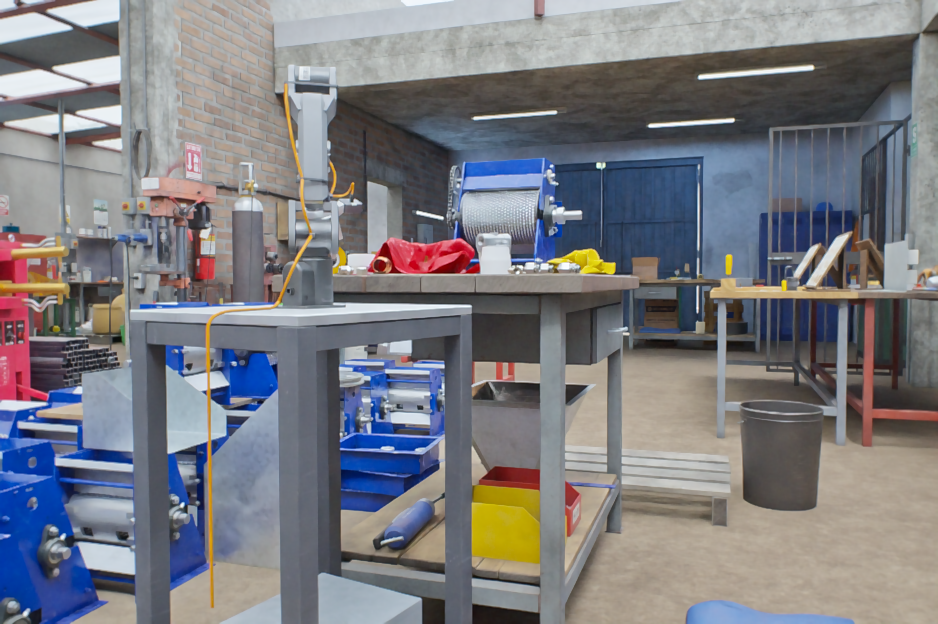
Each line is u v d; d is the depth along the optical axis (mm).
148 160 5859
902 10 5796
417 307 1301
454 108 9329
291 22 7470
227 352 2739
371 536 1864
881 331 7142
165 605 1213
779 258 6394
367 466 2679
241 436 2192
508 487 1903
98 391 2099
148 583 1190
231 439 2203
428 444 2890
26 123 11209
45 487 1792
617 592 2007
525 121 10093
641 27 6413
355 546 1794
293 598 1027
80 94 9758
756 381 6238
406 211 10772
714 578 2100
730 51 6227
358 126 9316
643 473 2784
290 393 1016
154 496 1192
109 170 13058
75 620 1845
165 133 6084
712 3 6227
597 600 1957
